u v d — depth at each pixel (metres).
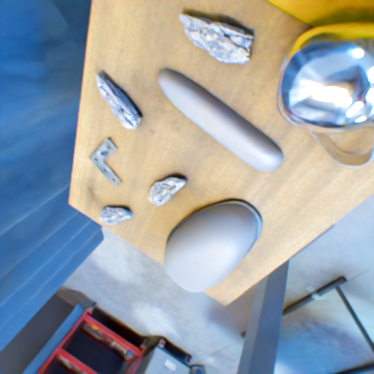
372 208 1.082
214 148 0.319
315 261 1.348
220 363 2.435
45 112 0.574
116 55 0.301
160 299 2.196
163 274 1.965
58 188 0.792
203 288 0.396
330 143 0.259
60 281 1.436
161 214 0.422
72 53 0.564
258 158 0.283
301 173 0.294
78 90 0.621
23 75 0.478
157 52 0.281
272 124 0.277
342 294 1.314
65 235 1.123
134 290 2.284
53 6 0.501
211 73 0.272
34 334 2.779
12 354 2.609
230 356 2.282
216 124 0.277
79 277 2.574
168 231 0.439
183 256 0.369
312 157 0.280
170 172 0.366
